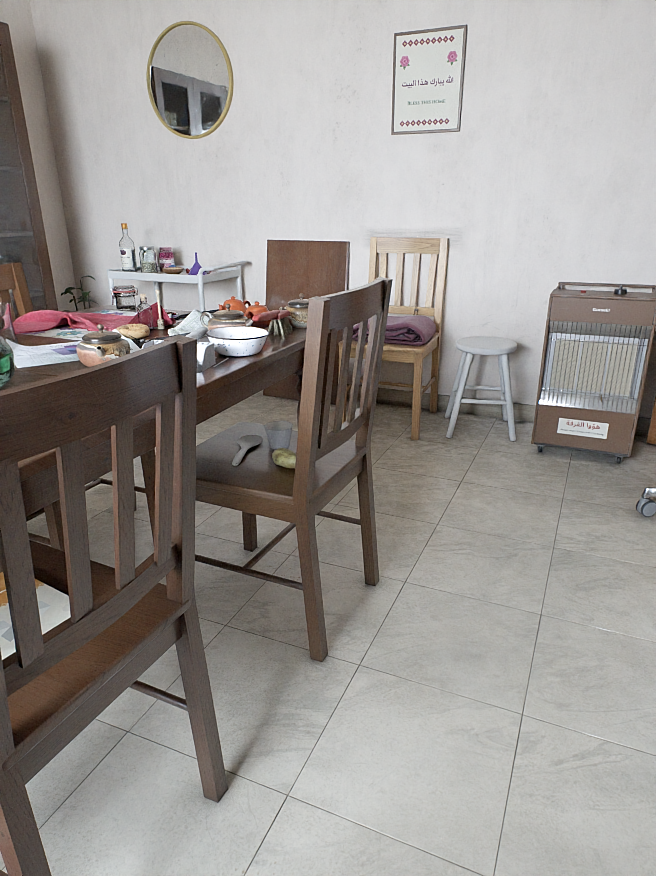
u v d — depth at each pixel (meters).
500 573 1.972
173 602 1.085
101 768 1.312
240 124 3.411
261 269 3.652
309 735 1.384
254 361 1.442
